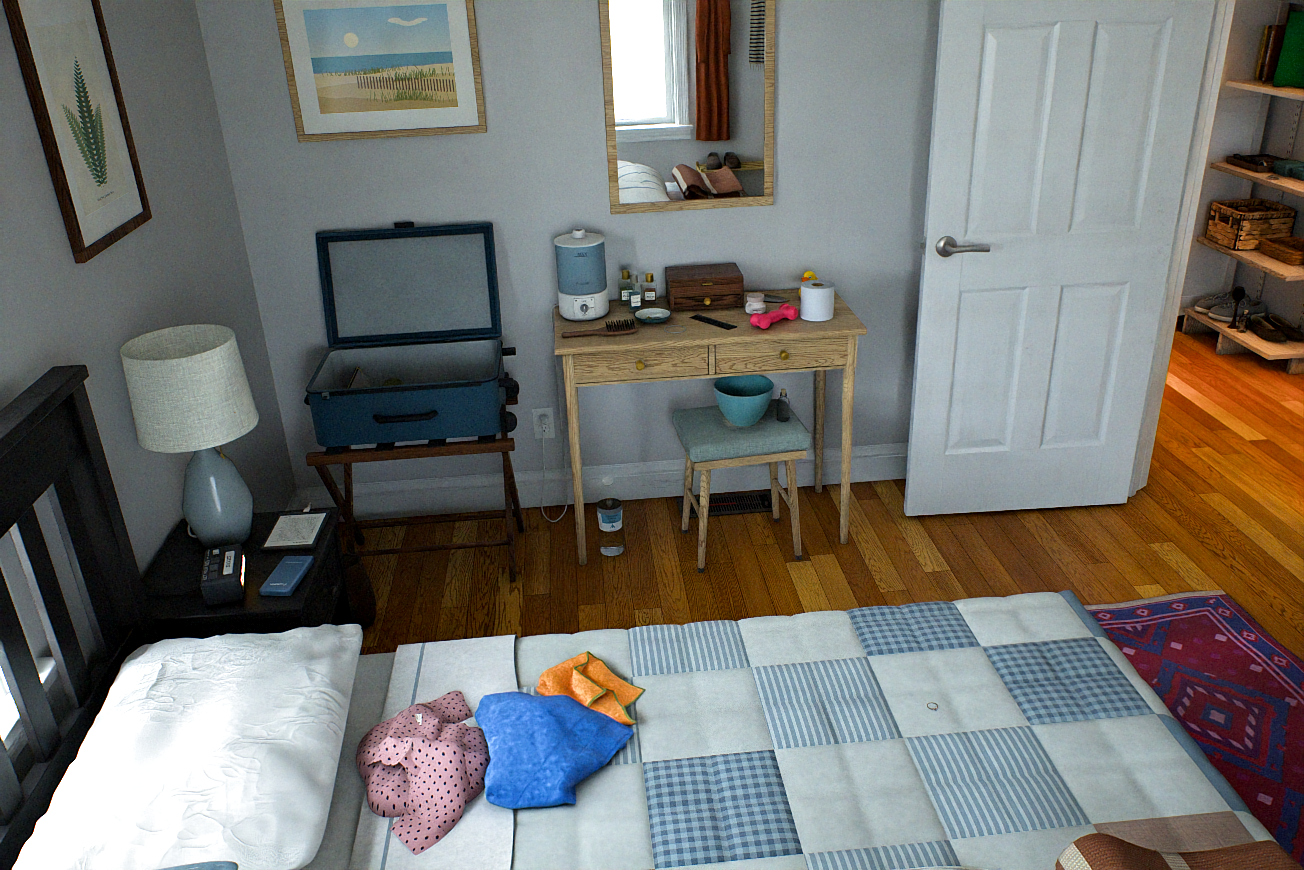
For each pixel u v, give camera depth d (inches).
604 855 62.34
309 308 131.87
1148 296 127.65
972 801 65.14
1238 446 155.01
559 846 63.08
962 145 118.74
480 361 130.11
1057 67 115.65
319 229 127.86
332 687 70.74
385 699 76.67
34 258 77.34
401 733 68.98
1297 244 180.25
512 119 124.52
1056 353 130.56
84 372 73.85
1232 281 198.48
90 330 85.41
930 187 120.69
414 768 66.60
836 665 77.85
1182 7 113.66
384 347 128.20
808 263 135.43
